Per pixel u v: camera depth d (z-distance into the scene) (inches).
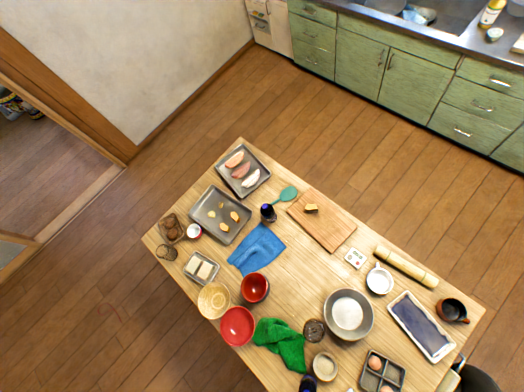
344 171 90.03
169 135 111.51
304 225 50.11
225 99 113.29
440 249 75.15
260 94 110.59
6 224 109.68
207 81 116.50
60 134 125.00
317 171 91.96
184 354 77.35
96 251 96.54
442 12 75.22
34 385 82.35
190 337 78.86
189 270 50.20
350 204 85.23
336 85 104.60
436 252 75.05
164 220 56.74
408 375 39.14
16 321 91.85
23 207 111.57
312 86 106.94
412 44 69.08
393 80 81.45
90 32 76.79
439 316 41.18
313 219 50.22
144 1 82.25
